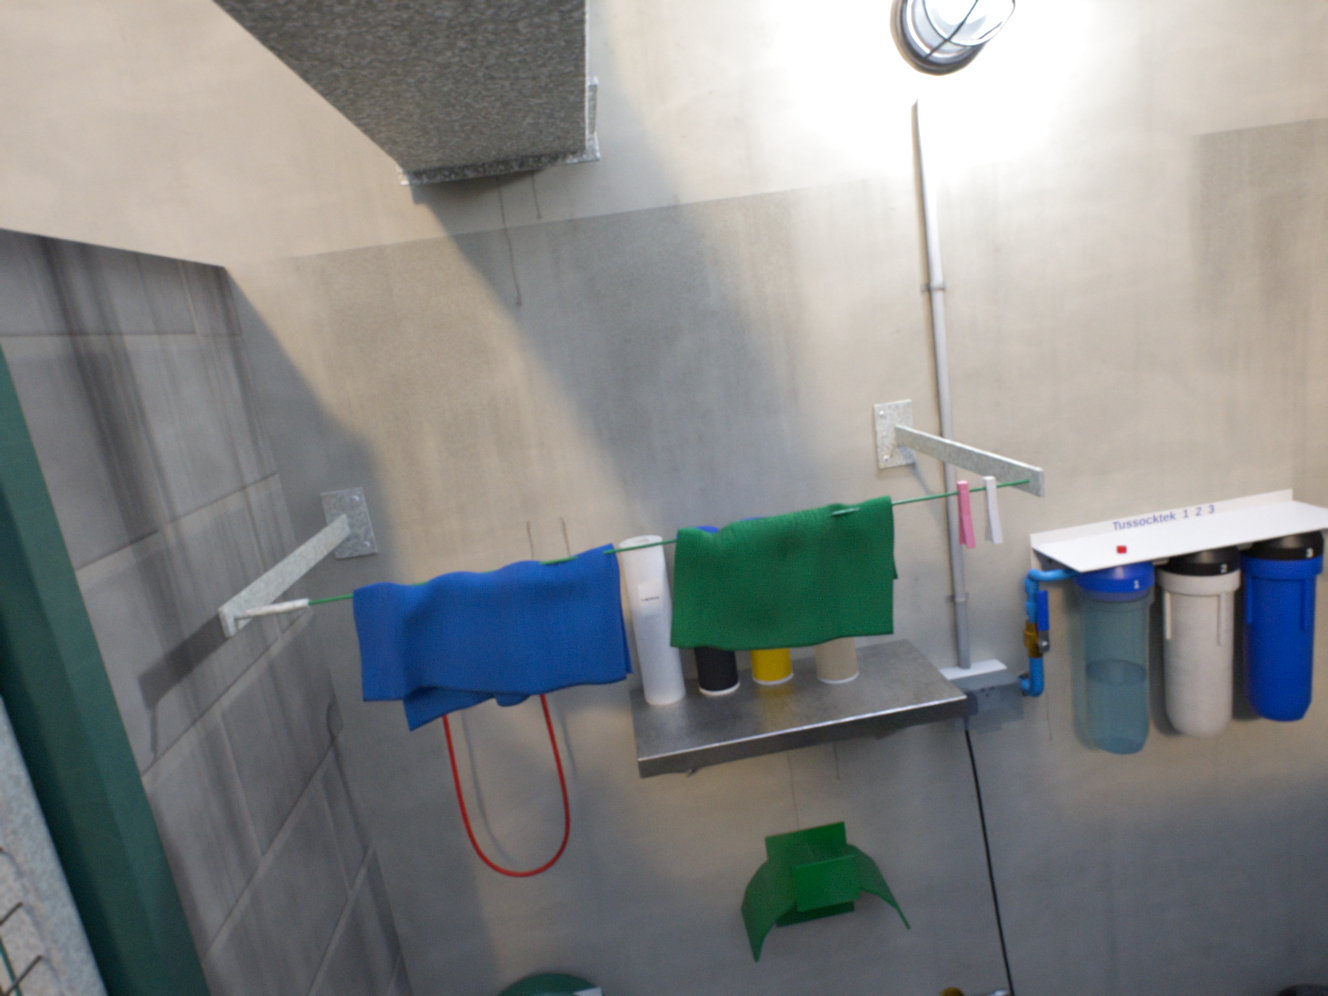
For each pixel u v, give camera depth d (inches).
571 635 33.39
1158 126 48.18
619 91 44.41
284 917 38.58
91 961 27.37
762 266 47.20
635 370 47.57
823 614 34.38
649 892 54.72
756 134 45.68
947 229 47.99
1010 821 56.86
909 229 47.73
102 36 41.10
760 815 54.50
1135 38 46.99
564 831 53.08
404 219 44.47
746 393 48.60
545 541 49.02
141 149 42.33
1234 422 52.64
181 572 34.64
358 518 47.31
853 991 58.25
